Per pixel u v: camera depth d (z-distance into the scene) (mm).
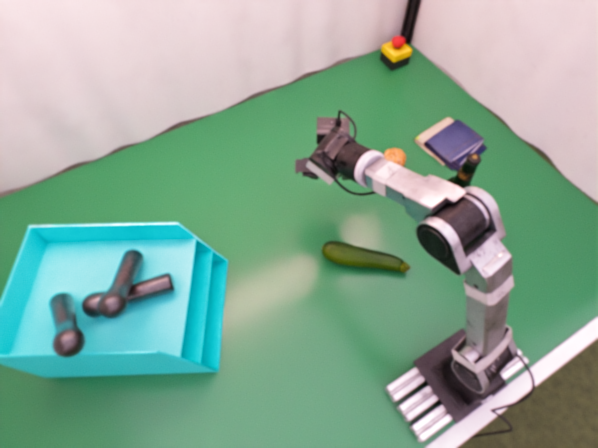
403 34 1333
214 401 776
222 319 856
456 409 740
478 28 1112
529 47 1002
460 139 1109
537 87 1030
